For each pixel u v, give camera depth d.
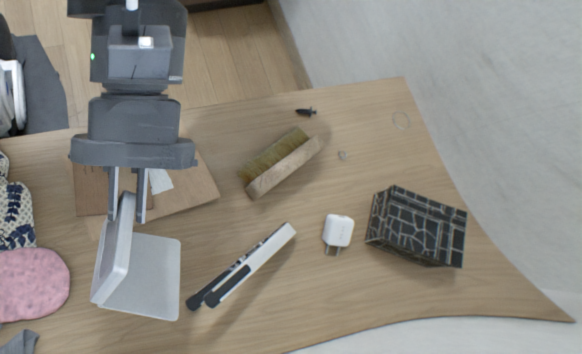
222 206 0.667
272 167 0.636
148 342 0.608
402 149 0.689
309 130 0.703
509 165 0.855
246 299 0.623
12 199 0.640
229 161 0.689
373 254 0.636
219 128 0.708
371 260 0.633
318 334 0.603
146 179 0.413
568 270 0.844
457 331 0.529
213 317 0.616
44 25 1.649
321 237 0.648
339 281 0.626
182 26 0.376
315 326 0.607
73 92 1.556
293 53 1.553
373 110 0.712
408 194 0.611
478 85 0.872
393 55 1.066
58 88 1.374
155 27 0.299
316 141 0.647
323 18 1.343
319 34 1.383
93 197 0.667
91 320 0.618
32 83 1.381
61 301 0.621
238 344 0.603
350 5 1.197
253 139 0.700
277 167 0.636
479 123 0.881
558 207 0.824
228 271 0.629
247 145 0.697
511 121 0.840
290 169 0.633
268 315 0.614
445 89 0.932
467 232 0.643
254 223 0.657
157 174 0.668
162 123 0.392
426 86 0.978
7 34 1.273
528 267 0.878
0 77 0.843
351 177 0.676
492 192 0.886
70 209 0.670
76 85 1.565
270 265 0.637
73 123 1.517
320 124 0.706
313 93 0.724
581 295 0.833
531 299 0.615
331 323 0.607
